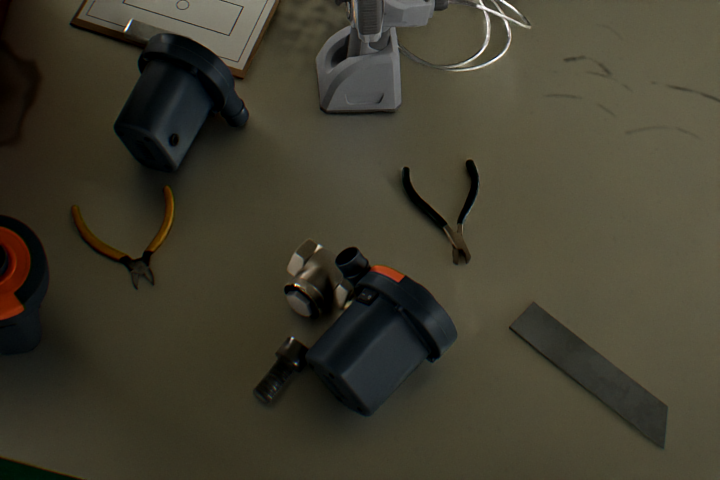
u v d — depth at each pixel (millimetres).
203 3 1337
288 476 981
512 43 1377
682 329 1150
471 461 1020
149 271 1091
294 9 1359
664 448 1055
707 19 1456
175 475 961
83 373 1011
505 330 1121
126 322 1056
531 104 1320
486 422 1050
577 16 1424
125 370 1022
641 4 1455
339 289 1082
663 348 1131
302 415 1025
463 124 1286
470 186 1232
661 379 1107
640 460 1043
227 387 1031
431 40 1361
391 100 1268
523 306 1143
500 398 1069
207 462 976
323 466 994
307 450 1002
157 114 1125
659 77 1378
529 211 1222
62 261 1087
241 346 1063
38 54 1252
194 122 1175
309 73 1299
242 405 1021
